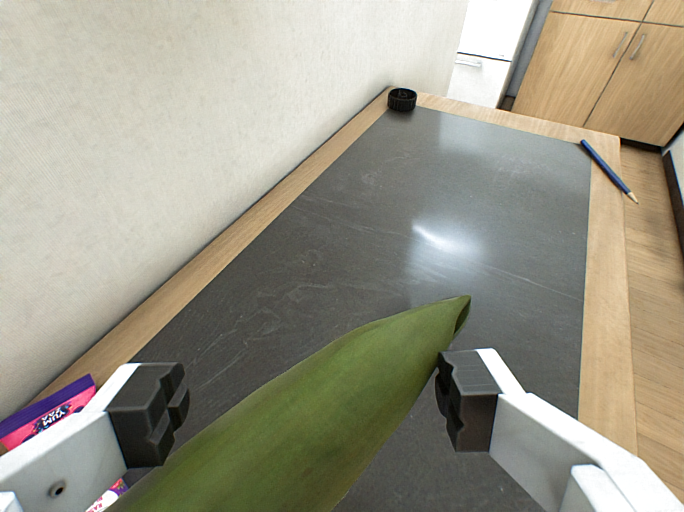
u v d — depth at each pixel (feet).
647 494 0.172
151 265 1.111
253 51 1.172
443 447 0.822
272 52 1.256
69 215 0.833
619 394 0.914
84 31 0.728
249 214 1.420
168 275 1.192
